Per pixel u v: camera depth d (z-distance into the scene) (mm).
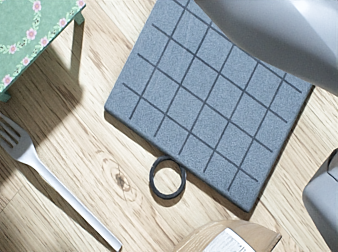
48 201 819
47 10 762
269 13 392
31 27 761
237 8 402
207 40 816
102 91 822
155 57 815
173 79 814
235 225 707
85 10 824
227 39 816
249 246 635
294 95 815
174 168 821
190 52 815
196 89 814
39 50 761
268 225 821
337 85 390
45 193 819
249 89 815
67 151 821
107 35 824
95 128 821
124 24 824
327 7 389
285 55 395
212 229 749
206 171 812
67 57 823
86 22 824
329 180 402
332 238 400
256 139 814
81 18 806
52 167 820
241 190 812
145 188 820
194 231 815
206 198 821
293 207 821
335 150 425
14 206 819
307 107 824
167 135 813
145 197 820
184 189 821
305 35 387
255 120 814
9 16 761
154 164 815
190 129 813
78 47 823
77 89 822
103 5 825
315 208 401
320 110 824
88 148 821
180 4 816
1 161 820
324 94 825
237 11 402
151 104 814
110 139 821
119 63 823
